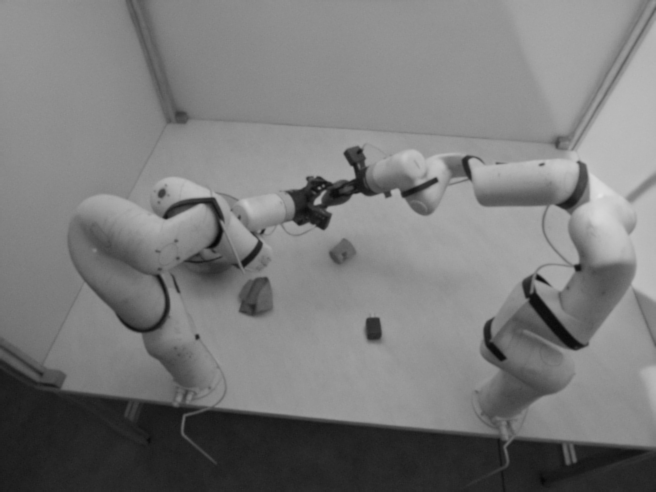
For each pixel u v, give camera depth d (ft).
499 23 4.297
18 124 3.081
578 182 2.436
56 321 3.689
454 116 5.248
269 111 5.452
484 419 3.275
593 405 3.373
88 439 5.443
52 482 5.122
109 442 5.426
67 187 3.702
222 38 4.714
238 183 4.907
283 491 5.113
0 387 5.838
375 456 5.368
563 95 4.867
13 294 3.166
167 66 5.058
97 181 4.146
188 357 2.917
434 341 3.715
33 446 5.373
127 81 4.532
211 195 2.215
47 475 5.169
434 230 4.498
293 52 4.774
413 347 3.679
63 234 3.699
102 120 4.141
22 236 3.215
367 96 5.141
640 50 4.186
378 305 3.933
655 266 3.780
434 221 4.576
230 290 4.018
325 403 3.378
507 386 2.868
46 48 3.290
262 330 3.766
